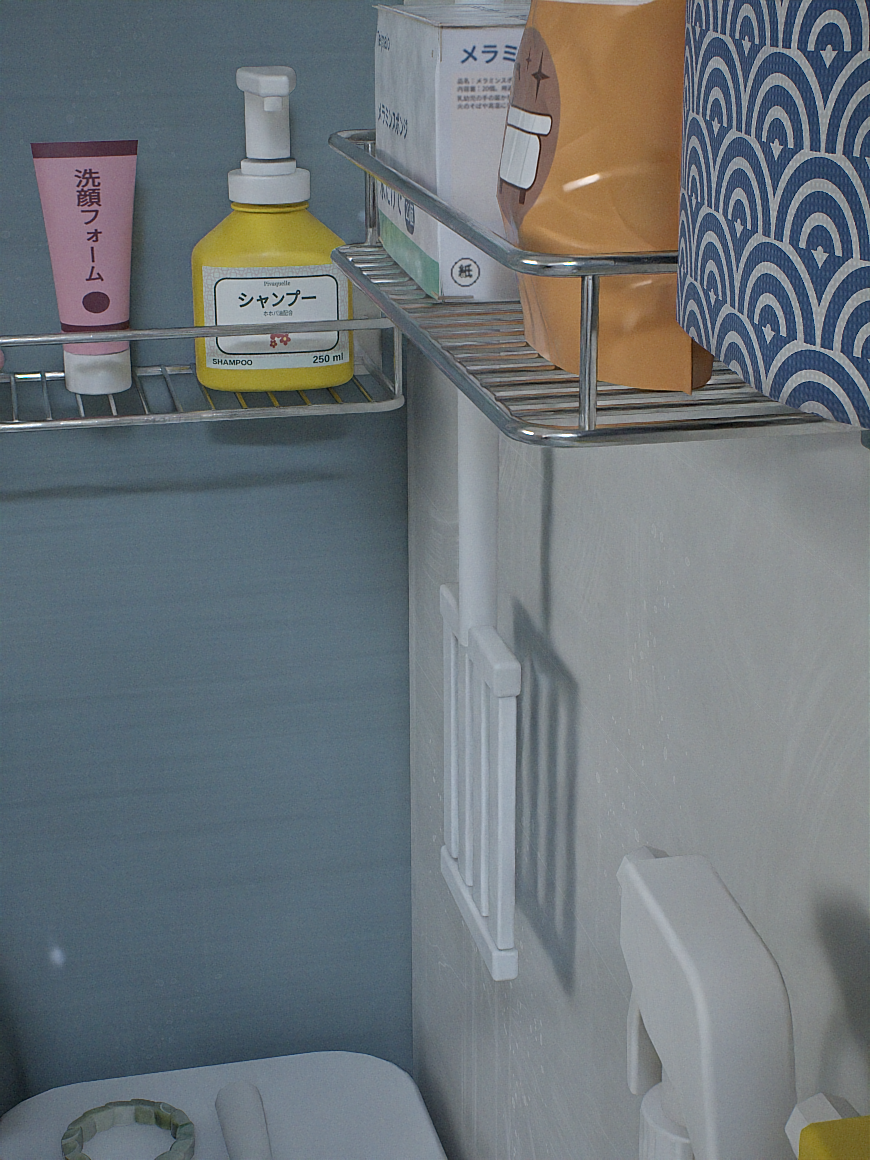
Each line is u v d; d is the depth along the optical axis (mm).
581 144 536
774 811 635
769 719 633
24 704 1182
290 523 1183
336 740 1233
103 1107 1184
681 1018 515
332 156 1120
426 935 1238
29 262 1102
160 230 1112
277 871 1253
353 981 1290
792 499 601
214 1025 1278
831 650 580
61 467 1142
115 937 1243
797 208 377
